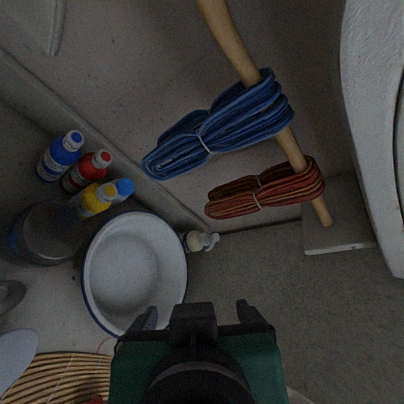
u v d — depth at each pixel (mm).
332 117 325
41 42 319
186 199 595
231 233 662
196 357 113
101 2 282
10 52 370
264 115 219
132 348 141
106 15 288
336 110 315
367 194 207
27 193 403
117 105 398
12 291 330
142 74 339
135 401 125
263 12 250
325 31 256
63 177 441
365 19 120
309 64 277
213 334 137
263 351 129
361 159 177
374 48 126
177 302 517
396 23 122
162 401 84
